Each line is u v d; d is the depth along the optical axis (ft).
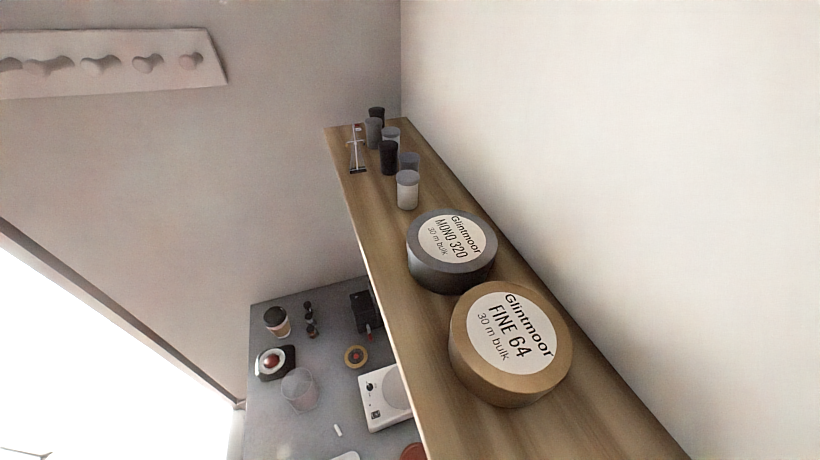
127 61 1.670
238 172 2.340
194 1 1.641
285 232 2.882
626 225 0.809
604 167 0.832
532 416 0.854
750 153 0.557
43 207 2.076
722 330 0.660
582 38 0.810
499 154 1.294
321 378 2.744
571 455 0.791
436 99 1.767
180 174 2.207
